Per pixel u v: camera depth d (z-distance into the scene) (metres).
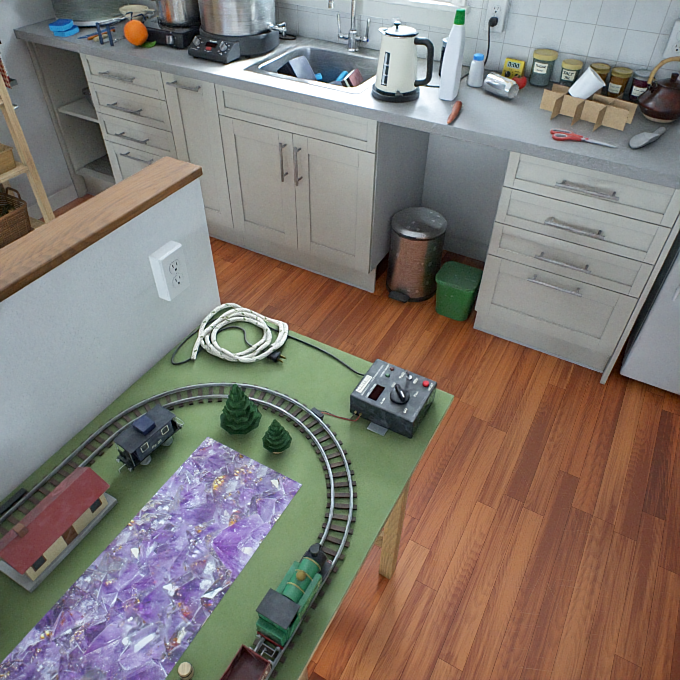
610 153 1.794
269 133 2.390
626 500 1.922
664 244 1.882
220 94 2.396
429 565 1.751
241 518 1.071
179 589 0.973
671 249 2.160
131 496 1.104
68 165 3.228
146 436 1.118
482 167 2.630
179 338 1.451
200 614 0.944
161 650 0.903
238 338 1.435
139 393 1.298
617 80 2.075
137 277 1.242
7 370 1.031
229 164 2.609
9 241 2.787
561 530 1.840
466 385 2.300
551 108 2.034
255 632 0.924
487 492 1.940
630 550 1.792
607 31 2.074
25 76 2.859
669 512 1.891
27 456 1.142
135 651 0.902
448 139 2.630
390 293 2.661
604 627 1.623
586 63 2.168
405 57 2.002
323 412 1.262
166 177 1.255
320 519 1.072
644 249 1.912
